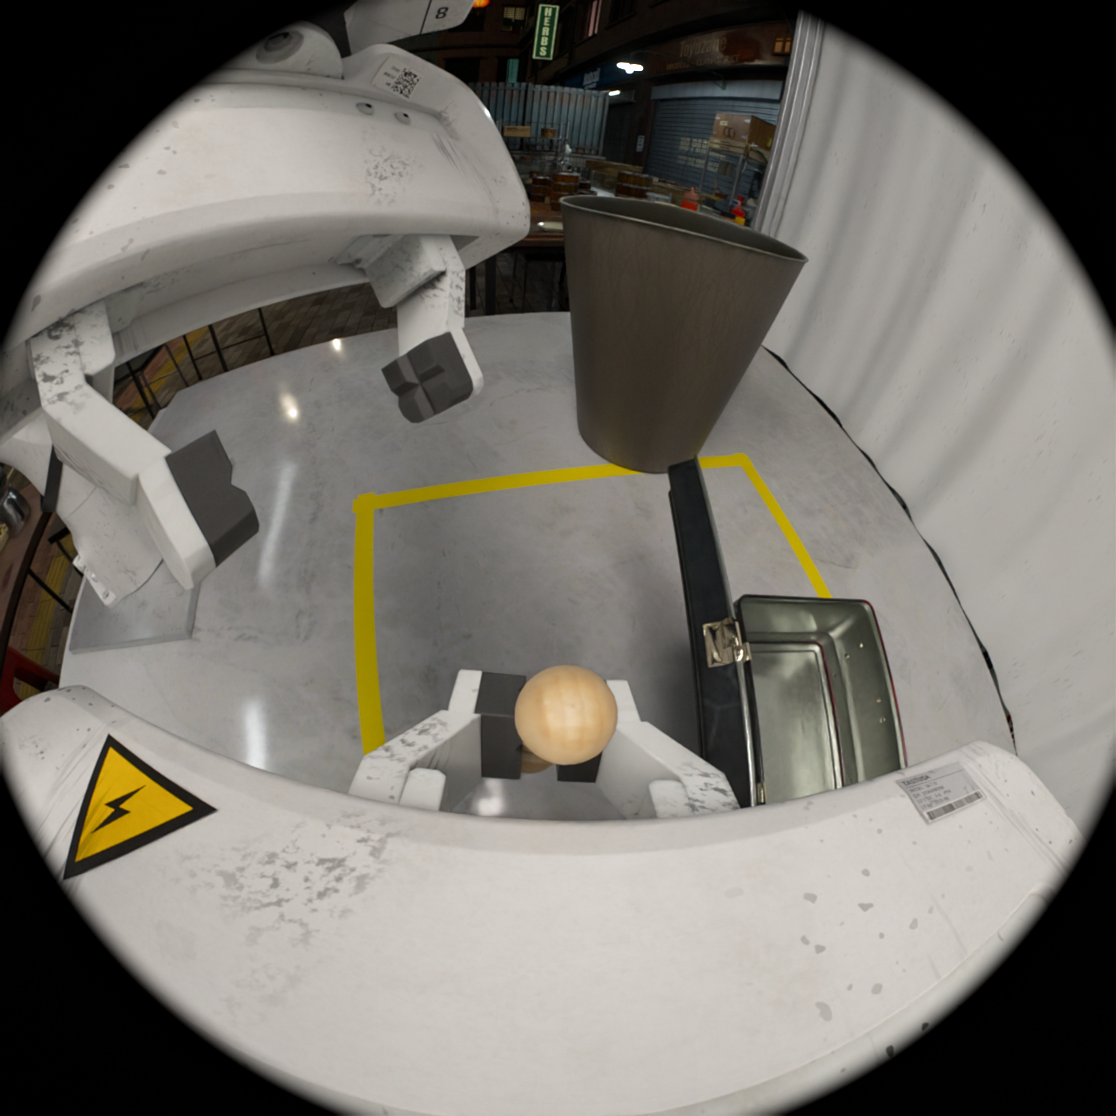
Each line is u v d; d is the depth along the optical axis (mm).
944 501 458
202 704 292
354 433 514
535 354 655
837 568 457
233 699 303
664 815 53
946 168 201
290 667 332
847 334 578
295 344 2173
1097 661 179
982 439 363
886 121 231
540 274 2976
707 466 531
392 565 406
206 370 2043
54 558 1080
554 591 407
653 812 54
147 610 318
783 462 560
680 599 413
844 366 616
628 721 76
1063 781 192
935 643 404
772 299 317
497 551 427
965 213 222
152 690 283
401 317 98
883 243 407
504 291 2682
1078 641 218
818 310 619
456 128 80
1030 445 286
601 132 3320
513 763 79
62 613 940
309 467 474
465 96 73
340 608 373
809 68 254
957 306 332
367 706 324
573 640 380
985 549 397
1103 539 177
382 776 54
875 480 576
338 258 80
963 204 215
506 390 587
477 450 508
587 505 472
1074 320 136
